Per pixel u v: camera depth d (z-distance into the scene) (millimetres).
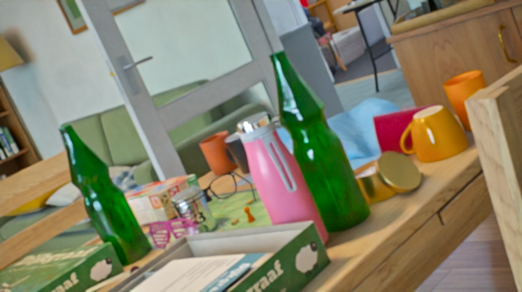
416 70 2973
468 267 2684
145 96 3477
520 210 839
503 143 817
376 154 1555
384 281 1094
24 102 5846
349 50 8687
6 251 1909
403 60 2991
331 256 1125
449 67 2877
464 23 2766
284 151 1153
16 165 6189
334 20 9207
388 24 6842
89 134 4929
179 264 1184
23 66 5639
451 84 1475
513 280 2479
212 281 1049
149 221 1740
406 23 2937
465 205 1254
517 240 858
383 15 6831
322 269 1087
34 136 5968
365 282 1067
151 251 1547
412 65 2975
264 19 4039
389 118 1451
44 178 2027
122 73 3416
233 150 1843
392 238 1119
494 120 813
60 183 2052
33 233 1972
